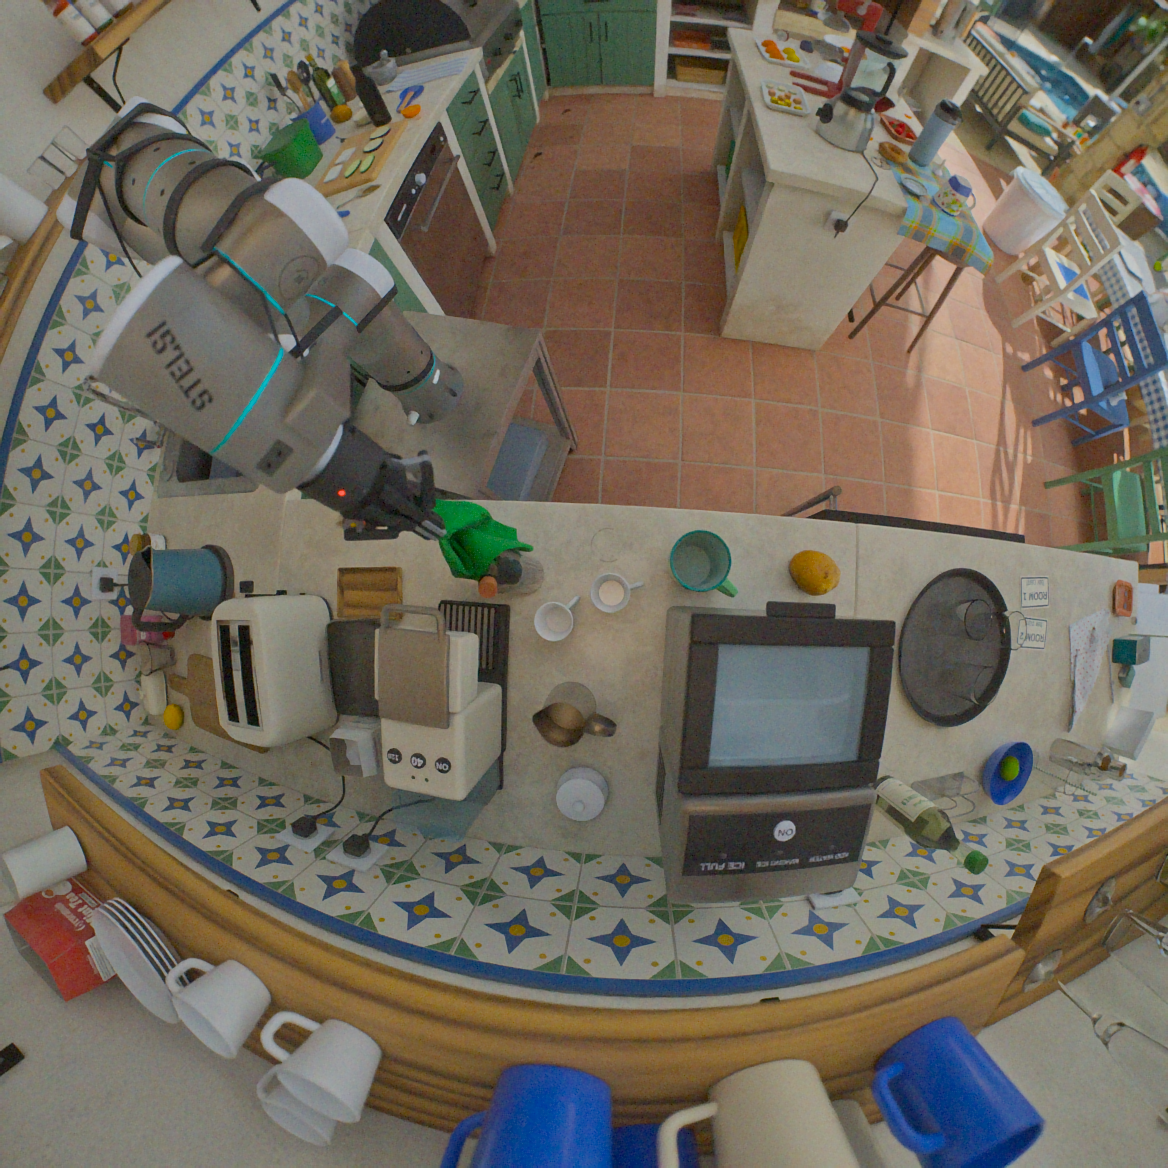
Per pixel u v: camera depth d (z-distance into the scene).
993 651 0.680
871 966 0.346
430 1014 0.148
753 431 1.654
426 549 0.708
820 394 1.661
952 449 1.642
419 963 0.356
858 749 0.415
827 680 0.515
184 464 0.756
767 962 0.391
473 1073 0.143
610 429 1.658
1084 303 1.230
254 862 0.419
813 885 0.378
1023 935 0.211
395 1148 0.109
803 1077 0.124
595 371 1.675
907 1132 0.069
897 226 0.864
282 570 0.710
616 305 1.694
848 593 0.696
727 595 0.648
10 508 0.300
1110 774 0.468
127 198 0.136
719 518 0.706
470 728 0.508
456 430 0.863
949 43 0.875
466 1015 0.154
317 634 0.643
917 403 1.656
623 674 0.692
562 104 1.818
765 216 0.965
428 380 0.753
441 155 0.990
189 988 0.101
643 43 1.361
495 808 0.680
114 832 0.161
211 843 0.410
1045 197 1.154
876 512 1.628
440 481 0.857
